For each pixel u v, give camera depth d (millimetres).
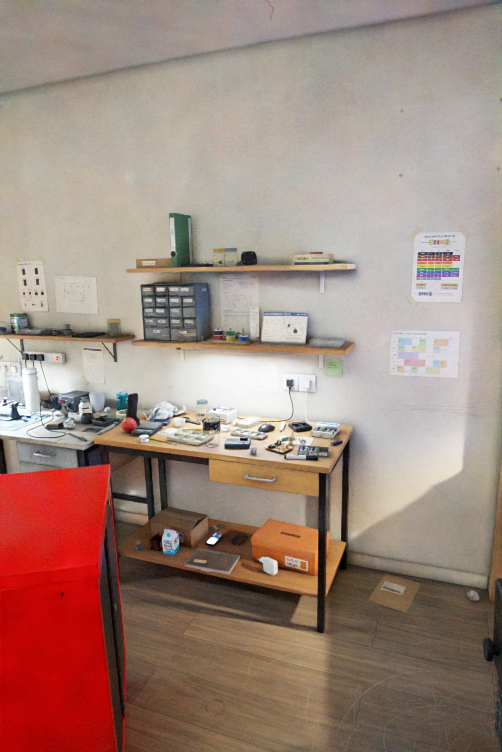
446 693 1815
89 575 1149
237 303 2559
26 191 2881
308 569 2277
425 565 2482
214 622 2219
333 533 2635
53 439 2399
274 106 2293
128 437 2347
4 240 3012
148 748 1629
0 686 1158
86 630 1176
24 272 3005
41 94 2714
